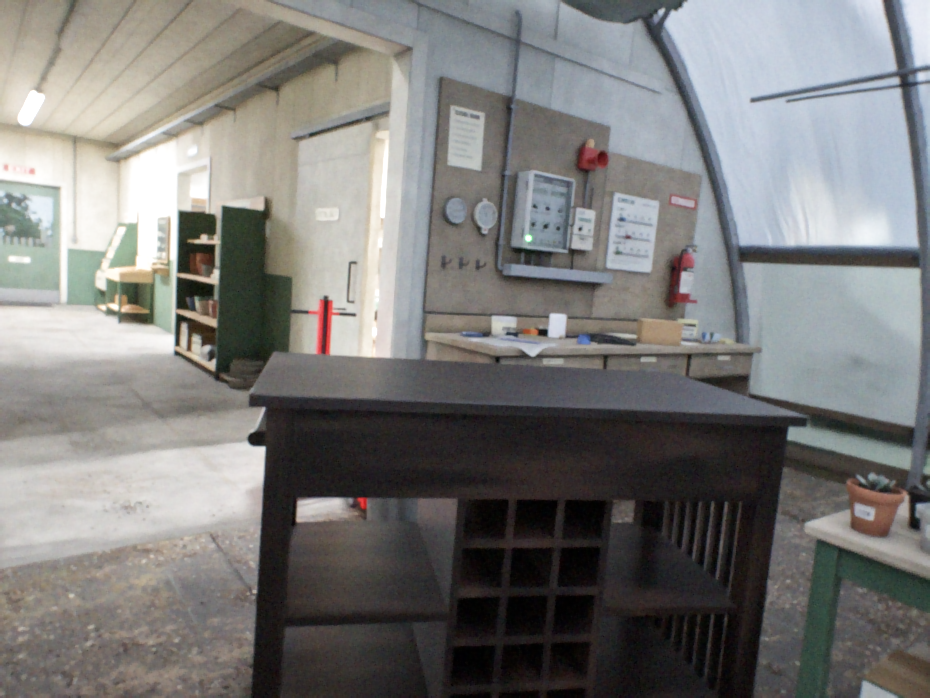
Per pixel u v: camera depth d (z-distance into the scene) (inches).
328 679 68.26
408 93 121.09
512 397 59.81
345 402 53.83
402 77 122.52
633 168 159.39
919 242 150.45
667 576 71.62
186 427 174.52
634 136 159.10
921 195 144.87
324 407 53.53
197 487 131.07
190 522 114.08
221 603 88.82
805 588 108.75
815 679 58.11
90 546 102.59
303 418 54.20
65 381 219.51
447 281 131.47
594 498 60.59
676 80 165.19
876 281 164.37
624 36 152.16
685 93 166.48
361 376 64.37
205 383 234.46
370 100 180.94
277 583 55.48
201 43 229.81
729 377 168.34
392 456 56.17
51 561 97.13
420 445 56.54
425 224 127.39
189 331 278.27
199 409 195.38
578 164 147.99
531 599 66.61
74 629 80.77
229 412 194.60
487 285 137.72
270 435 53.73
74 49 254.08
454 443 57.15
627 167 158.08
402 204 123.25
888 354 168.87
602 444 60.04
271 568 55.20
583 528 64.59
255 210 240.74
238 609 87.67
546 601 62.42
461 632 61.60
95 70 281.72
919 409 164.19
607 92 151.55
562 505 60.98
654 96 161.24
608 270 159.39
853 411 179.16
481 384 65.48
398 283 125.10
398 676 69.64
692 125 171.54
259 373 237.00
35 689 69.88
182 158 341.79
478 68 129.57
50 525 109.03
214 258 294.01
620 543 79.53
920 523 54.41
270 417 53.54
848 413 180.53
